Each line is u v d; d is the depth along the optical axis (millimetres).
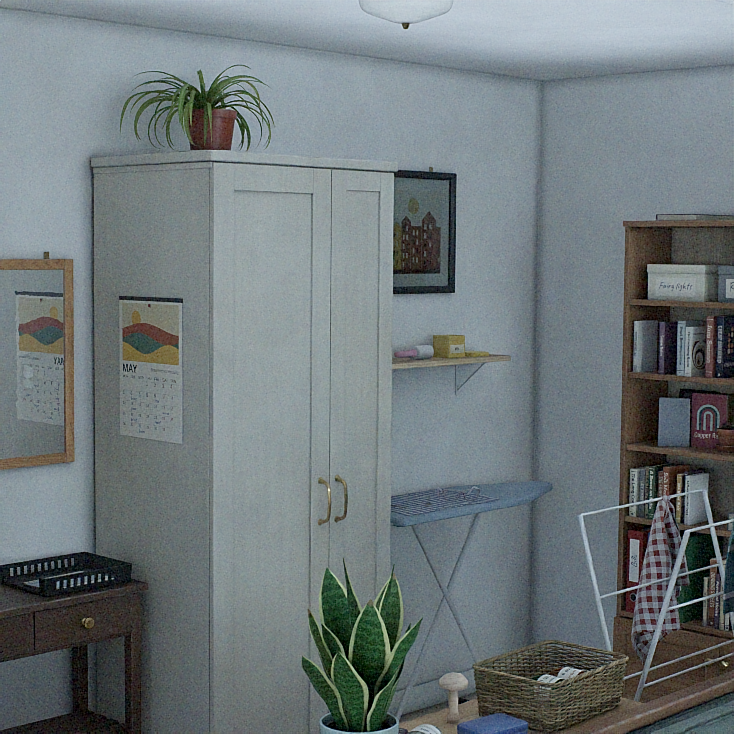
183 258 4336
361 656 2856
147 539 4524
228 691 4386
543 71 5848
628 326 5591
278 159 4389
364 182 4659
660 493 5567
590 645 6155
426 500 5481
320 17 4526
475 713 3405
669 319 5786
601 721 3210
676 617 3964
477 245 5963
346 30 4794
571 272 6128
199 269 4289
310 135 5282
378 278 4738
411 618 5819
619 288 5968
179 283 4355
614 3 4210
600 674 3359
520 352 6200
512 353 6162
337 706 2883
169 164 4353
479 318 5999
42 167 4505
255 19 4575
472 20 4558
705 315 5677
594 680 3349
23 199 4465
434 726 3094
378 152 5531
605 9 4318
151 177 4421
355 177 4630
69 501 4650
